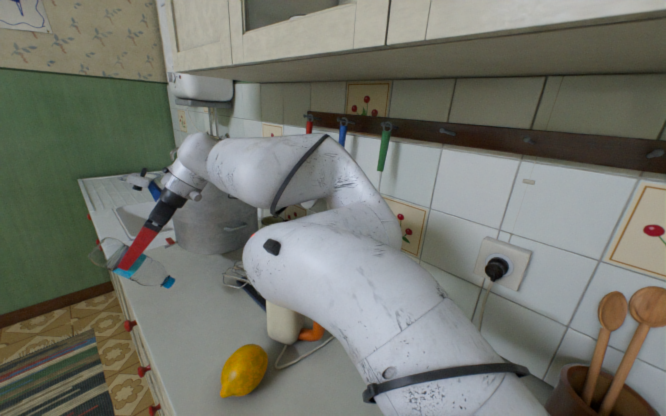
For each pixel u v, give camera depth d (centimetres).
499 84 49.8
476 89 52.6
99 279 189.4
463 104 54.8
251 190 27.8
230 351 57.9
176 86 112.1
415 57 37.1
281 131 101.2
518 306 55.6
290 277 18.9
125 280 77.9
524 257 50.5
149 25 168.9
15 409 120.8
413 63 41.8
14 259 156.9
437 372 14.3
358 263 17.7
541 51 29.6
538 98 46.3
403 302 16.4
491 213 55.5
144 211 135.9
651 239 40.4
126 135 176.7
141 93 175.9
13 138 143.4
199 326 63.7
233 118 125.9
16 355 145.6
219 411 46.6
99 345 154.3
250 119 115.4
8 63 135.3
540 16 21.8
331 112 81.1
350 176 31.9
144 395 130.1
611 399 39.8
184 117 172.2
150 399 128.5
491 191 54.6
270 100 102.1
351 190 31.8
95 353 149.1
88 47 153.1
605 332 41.5
